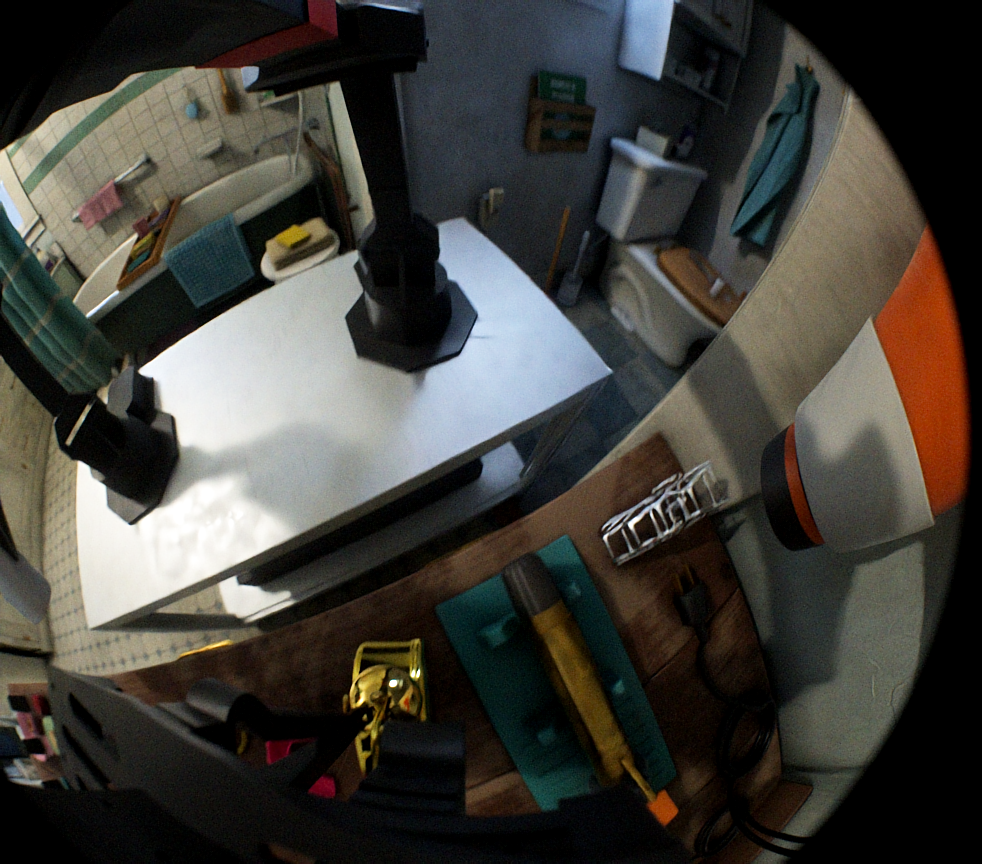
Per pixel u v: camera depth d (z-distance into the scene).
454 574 0.203
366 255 0.399
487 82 0.561
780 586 0.149
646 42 0.351
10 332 0.166
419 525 0.905
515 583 0.162
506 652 0.178
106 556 0.367
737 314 0.145
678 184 0.829
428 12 0.340
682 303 0.970
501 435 0.443
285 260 0.946
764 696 0.125
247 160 1.219
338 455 0.431
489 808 0.132
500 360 0.483
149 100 0.587
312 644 0.185
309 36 0.051
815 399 0.071
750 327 0.127
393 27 0.073
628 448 0.290
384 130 0.208
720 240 1.023
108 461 0.350
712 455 0.190
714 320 0.890
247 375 0.494
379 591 0.200
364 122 0.198
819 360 0.086
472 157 0.776
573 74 0.555
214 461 0.433
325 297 0.556
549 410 0.457
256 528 0.393
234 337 0.533
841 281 0.055
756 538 0.175
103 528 0.388
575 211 1.101
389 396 0.464
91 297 1.059
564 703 0.139
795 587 0.132
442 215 0.931
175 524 0.394
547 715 0.151
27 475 0.997
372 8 0.059
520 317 0.518
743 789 0.084
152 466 0.419
